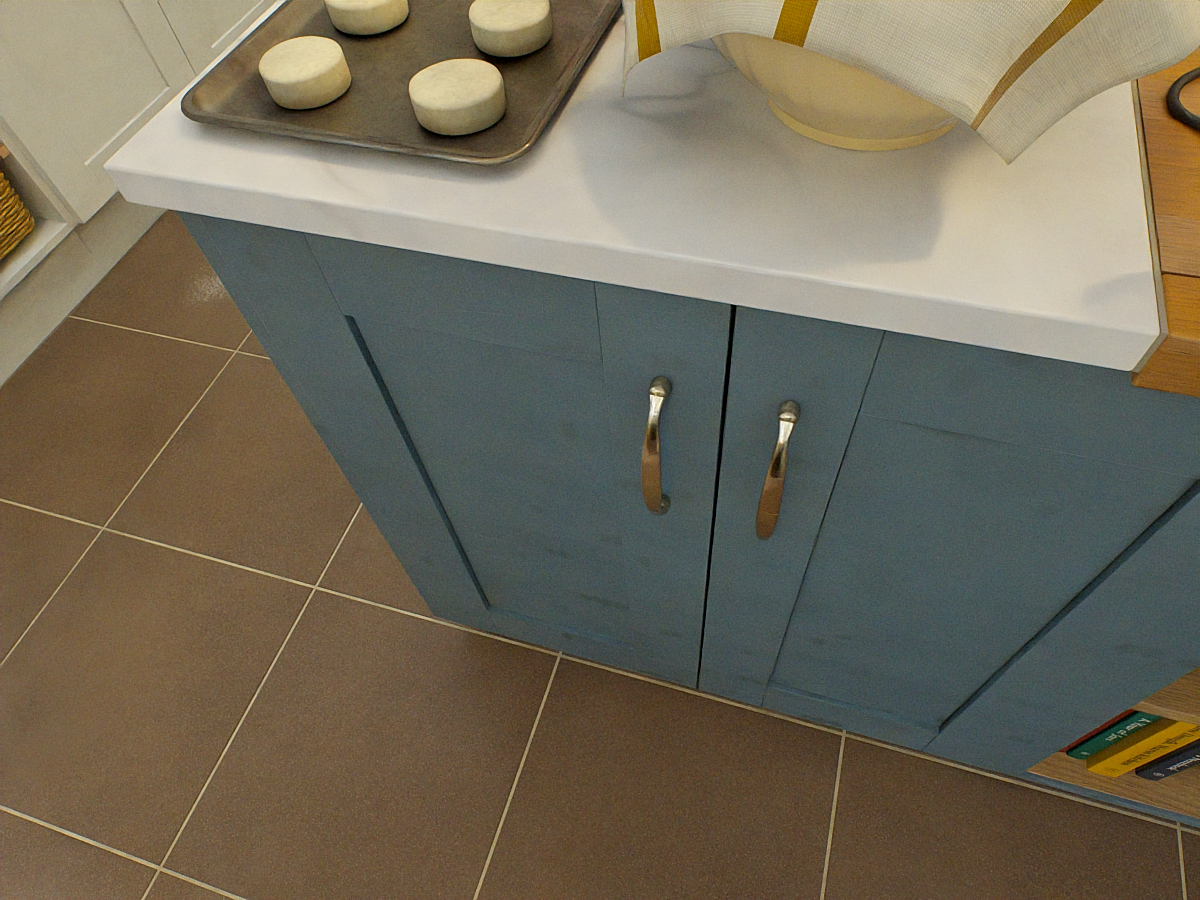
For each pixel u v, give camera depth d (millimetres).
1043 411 467
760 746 1149
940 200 430
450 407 680
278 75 499
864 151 459
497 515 832
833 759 1133
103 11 1654
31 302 1679
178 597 1345
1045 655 712
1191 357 374
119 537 1422
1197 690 755
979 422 491
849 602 756
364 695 1228
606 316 513
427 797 1136
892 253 409
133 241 1893
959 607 702
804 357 490
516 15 526
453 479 792
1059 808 1080
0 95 1484
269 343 673
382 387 680
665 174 458
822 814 1093
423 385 663
